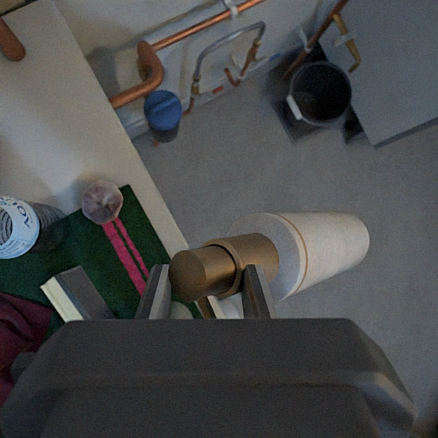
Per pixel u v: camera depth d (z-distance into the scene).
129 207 0.509
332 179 1.467
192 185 1.389
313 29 1.296
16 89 0.496
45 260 0.492
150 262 0.511
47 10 0.504
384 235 1.493
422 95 1.016
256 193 1.423
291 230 0.197
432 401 1.508
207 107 1.403
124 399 0.088
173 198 1.378
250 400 0.088
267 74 1.438
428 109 1.022
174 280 0.166
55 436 0.079
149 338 0.104
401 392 0.097
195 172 1.391
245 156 1.419
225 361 0.096
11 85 0.495
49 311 0.485
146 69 0.716
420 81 0.999
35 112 0.499
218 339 0.104
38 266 0.491
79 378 0.091
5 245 0.325
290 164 1.444
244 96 1.424
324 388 0.092
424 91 1.004
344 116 1.480
